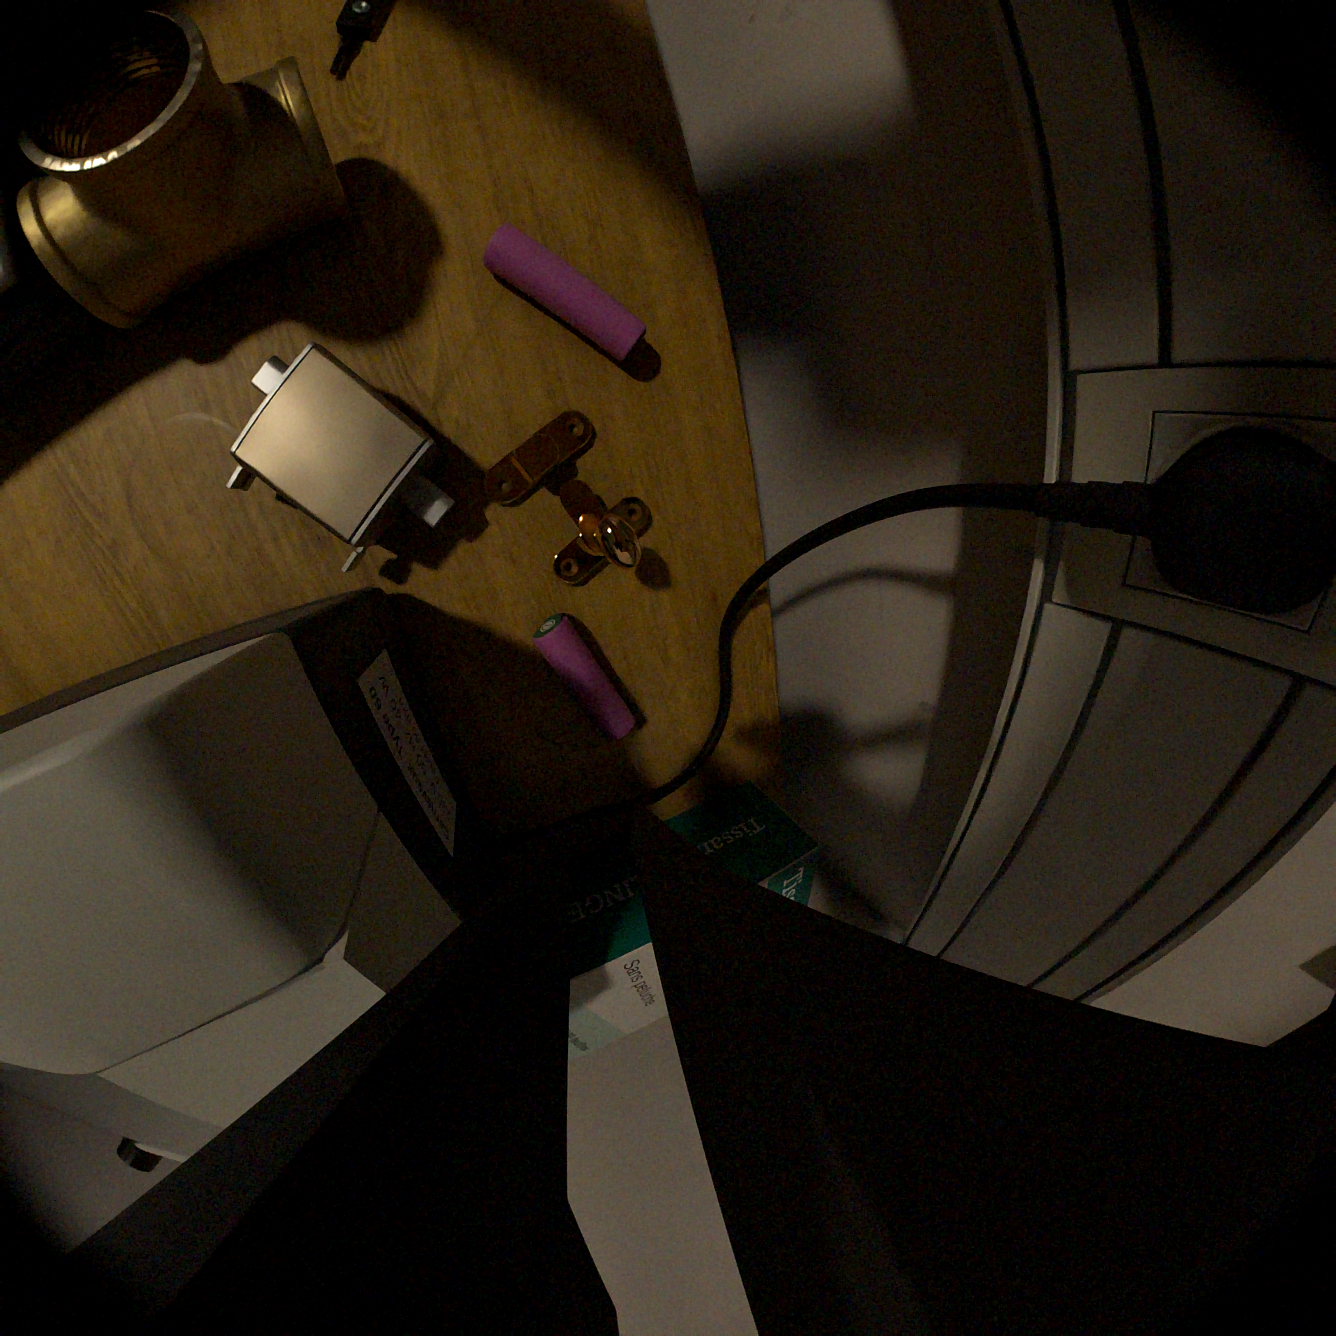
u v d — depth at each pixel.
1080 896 0.096
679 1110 0.213
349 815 0.061
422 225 0.080
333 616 0.076
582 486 0.138
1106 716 0.080
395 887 0.069
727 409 0.159
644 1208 0.152
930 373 0.121
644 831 0.057
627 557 0.132
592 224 0.102
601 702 0.167
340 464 0.085
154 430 0.065
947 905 0.168
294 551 0.106
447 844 0.111
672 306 0.129
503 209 0.088
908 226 0.091
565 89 0.069
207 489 0.082
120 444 0.059
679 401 0.148
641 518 0.157
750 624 0.213
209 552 0.089
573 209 0.097
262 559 0.100
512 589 0.149
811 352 0.165
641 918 0.178
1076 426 0.062
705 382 0.149
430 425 0.112
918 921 0.205
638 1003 0.189
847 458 0.181
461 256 0.091
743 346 0.202
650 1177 0.171
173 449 0.071
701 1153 0.182
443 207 0.079
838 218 0.110
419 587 0.132
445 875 0.100
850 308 0.133
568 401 0.130
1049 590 0.091
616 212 0.103
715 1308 0.089
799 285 0.147
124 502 0.066
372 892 0.059
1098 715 0.082
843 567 0.219
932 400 0.126
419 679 0.144
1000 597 0.138
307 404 0.074
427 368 0.104
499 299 0.103
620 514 0.152
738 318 0.193
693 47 0.085
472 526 0.133
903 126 0.064
